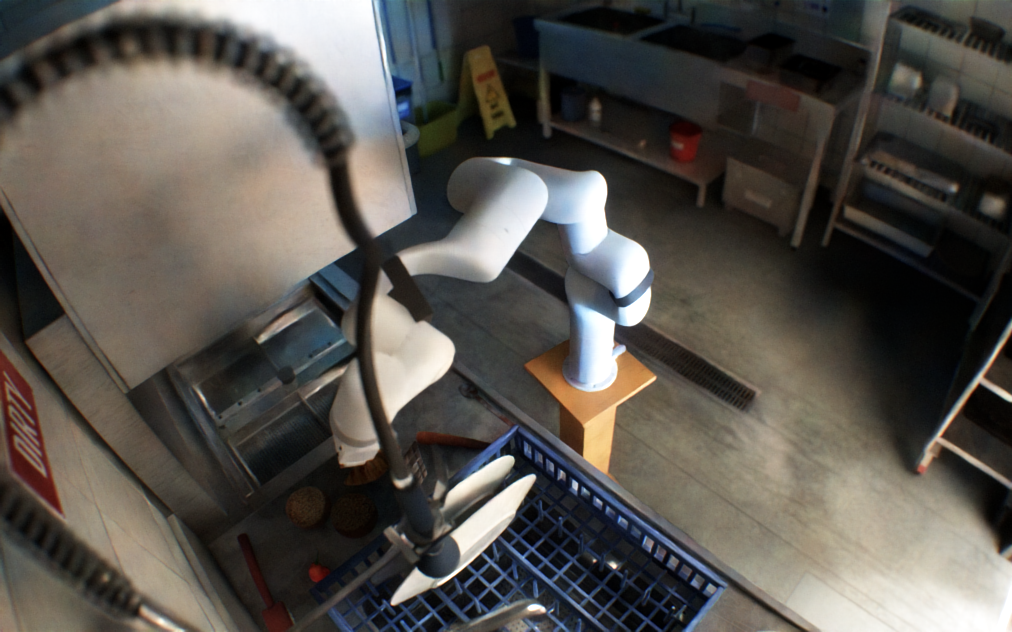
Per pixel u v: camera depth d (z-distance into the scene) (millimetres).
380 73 857
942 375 2235
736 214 3202
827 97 2401
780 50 2512
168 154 677
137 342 762
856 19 2516
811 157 3207
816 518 1851
